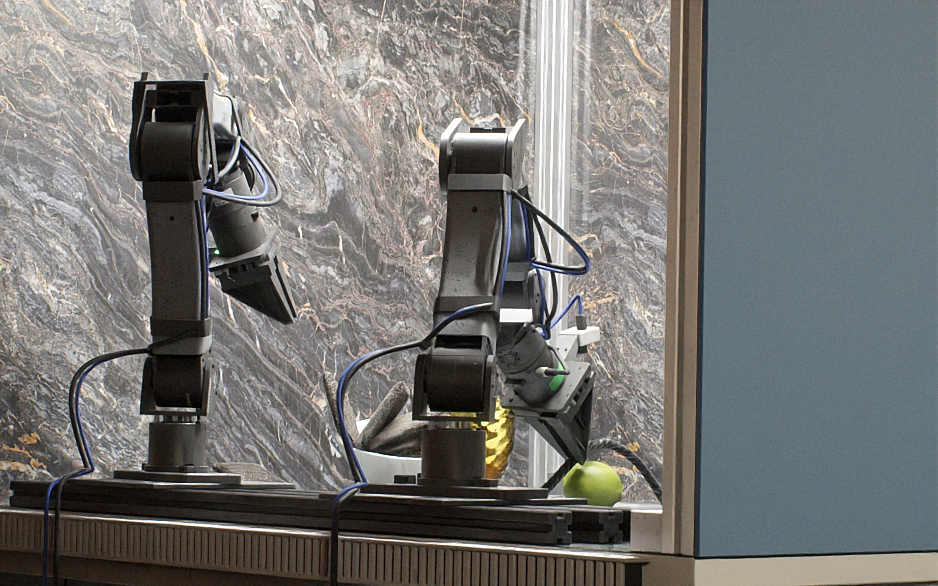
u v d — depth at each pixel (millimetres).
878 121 2353
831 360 2304
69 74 3389
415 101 3778
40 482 2997
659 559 2223
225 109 3021
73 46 3394
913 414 2378
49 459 3358
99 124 3418
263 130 3595
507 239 2647
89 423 3400
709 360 2201
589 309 3883
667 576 2215
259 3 3595
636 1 3835
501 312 2982
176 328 2906
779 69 2266
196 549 2684
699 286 2201
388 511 2519
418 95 3782
